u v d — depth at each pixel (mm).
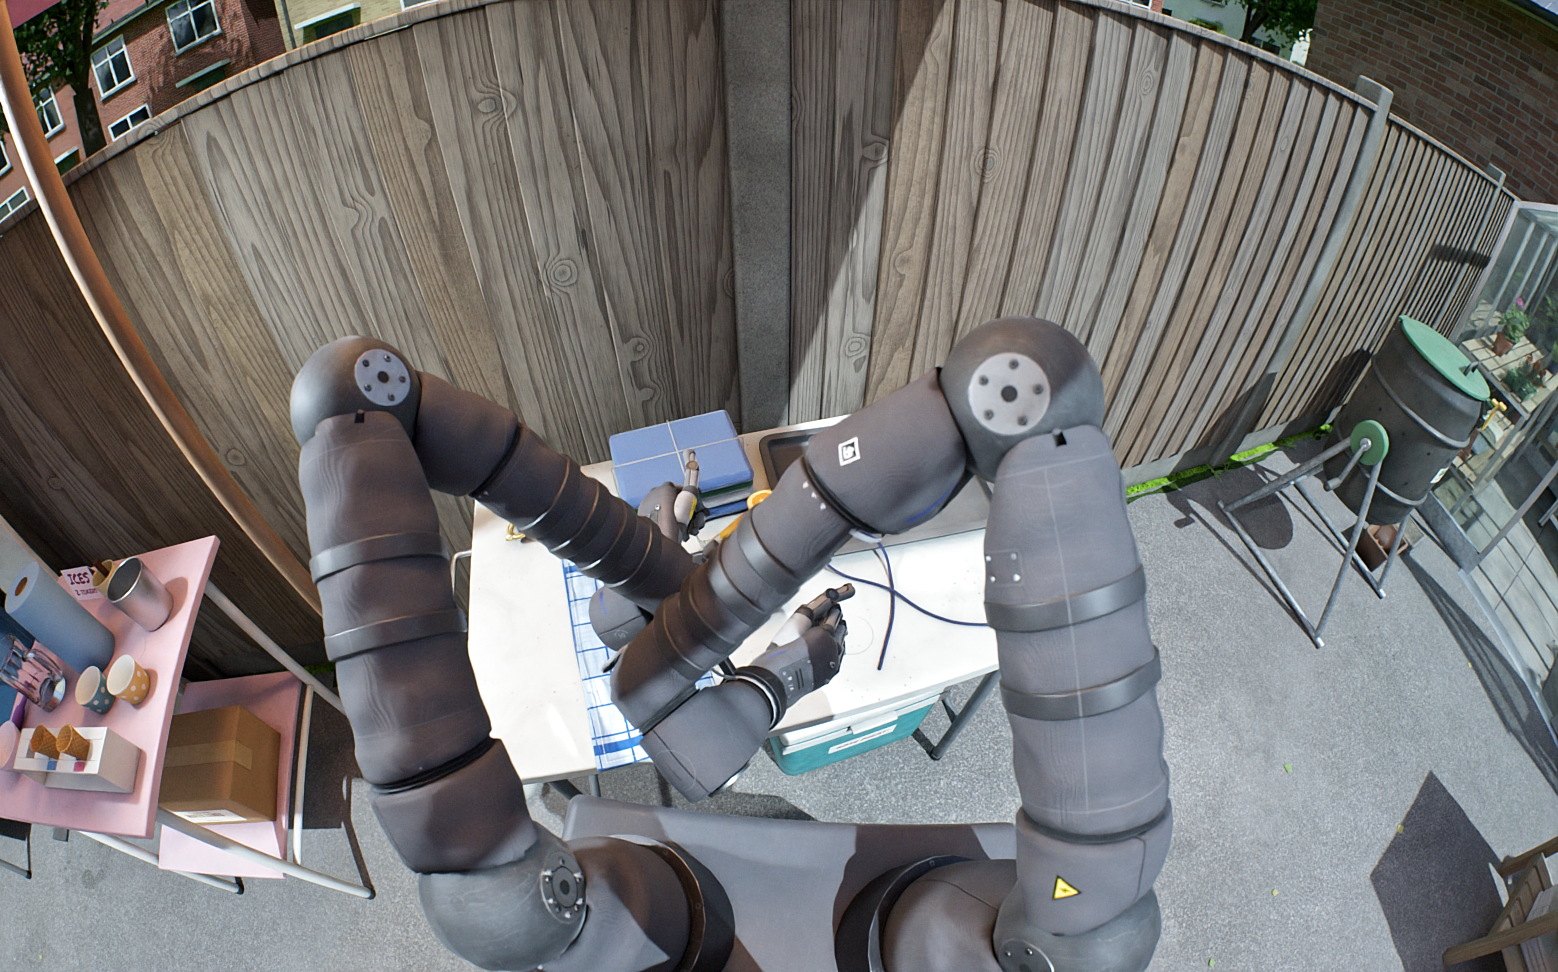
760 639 861
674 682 432
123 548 1014
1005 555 303
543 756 741
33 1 457
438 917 286
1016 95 870
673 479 952
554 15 653
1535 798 775
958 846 496
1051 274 1174
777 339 1138
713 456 984
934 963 335
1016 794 1308
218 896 1027
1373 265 1404
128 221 595
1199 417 1738
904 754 1408
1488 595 1416
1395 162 1072
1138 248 1176
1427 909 756
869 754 1414
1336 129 971
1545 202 1417
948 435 316
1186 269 1256
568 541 497
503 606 903
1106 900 256
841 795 1346
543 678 821
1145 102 906
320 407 330
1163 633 1572
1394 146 1033
